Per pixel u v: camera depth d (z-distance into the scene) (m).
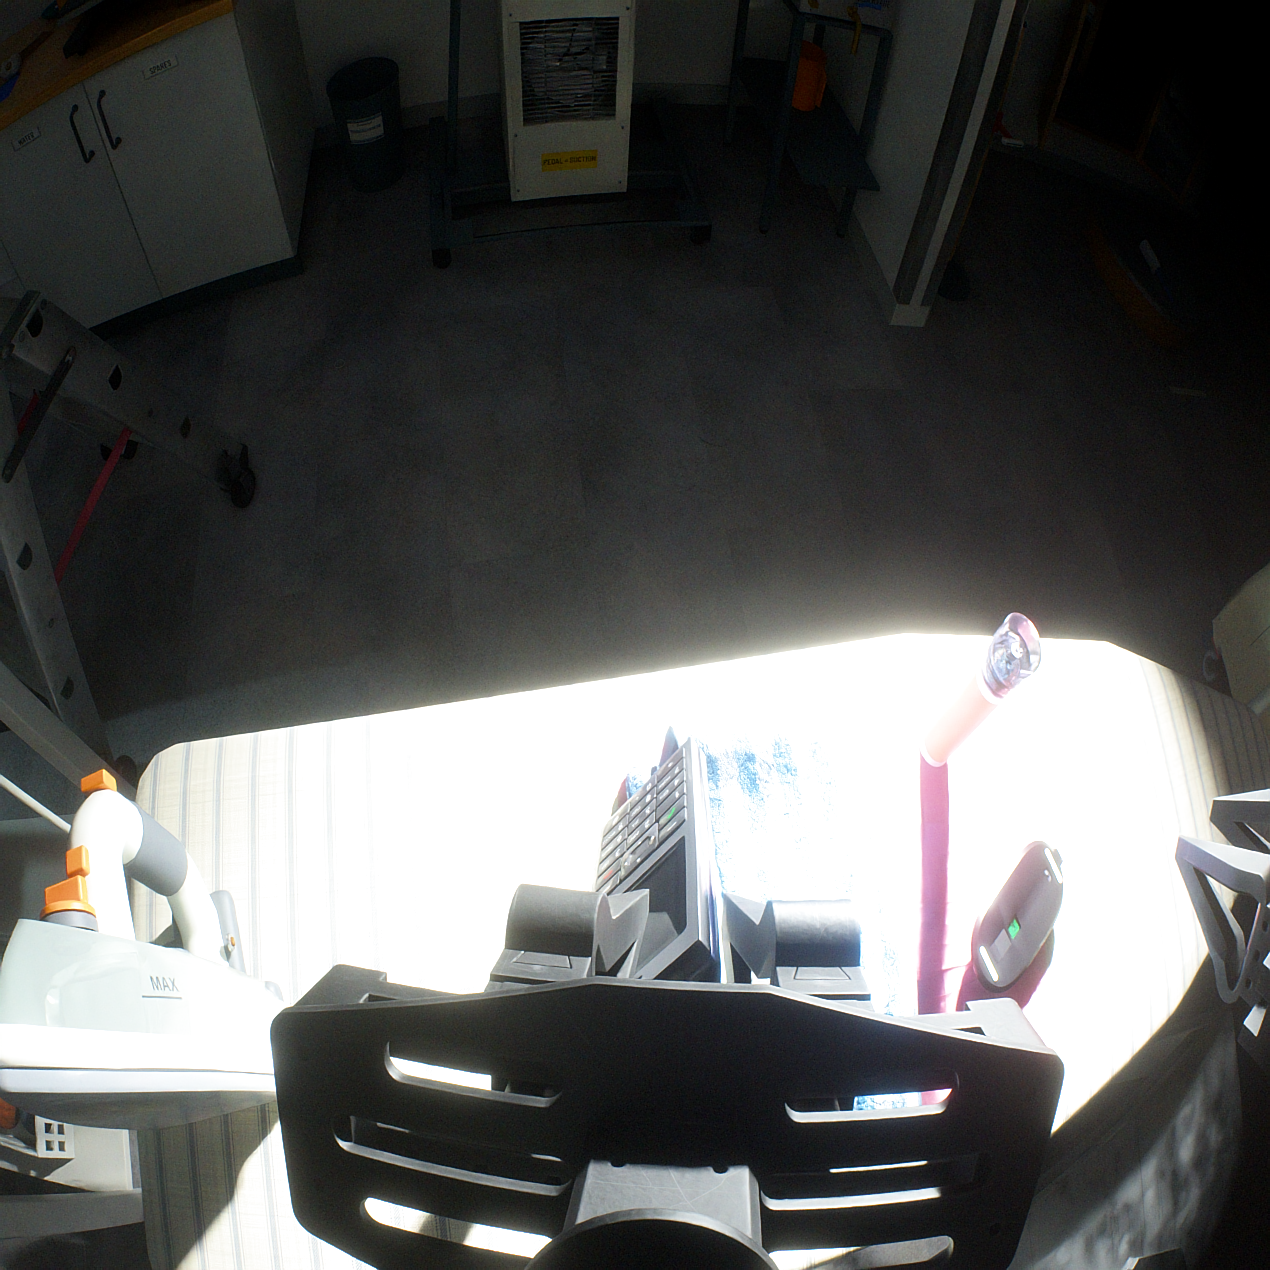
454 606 1.566
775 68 1.836
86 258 1.604
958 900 0.477
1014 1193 0.100
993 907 0.449
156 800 0.522
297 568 1.610
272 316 1.882
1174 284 1.826
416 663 1.527
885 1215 0.106
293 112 1.765
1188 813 0.482
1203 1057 0.467
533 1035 0.117
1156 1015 0.428
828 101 1.780
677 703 0.537
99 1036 0.259
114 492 1.714
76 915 0.291
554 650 1.528
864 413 1.721
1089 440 1.715
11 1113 0.997
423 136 2.141
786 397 1.735
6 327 0.882
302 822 0.514
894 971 0.432
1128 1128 0.461
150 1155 0.434
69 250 1.563
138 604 1.599
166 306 1.895
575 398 1.739
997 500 1.637
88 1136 1.043
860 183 1.638
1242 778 0.486
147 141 1.405
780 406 1.726
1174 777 0.495
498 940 0.486
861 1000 0.131
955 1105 0.103
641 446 1.688
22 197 1.376
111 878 0.333
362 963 0.482
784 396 1.736
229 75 1.342
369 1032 0.123
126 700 1.519
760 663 0.548
